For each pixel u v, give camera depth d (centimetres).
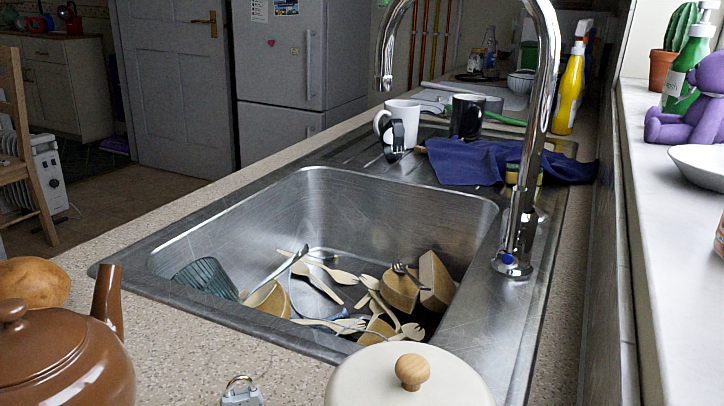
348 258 98.0
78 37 374.4
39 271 47.2
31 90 398.0
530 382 44.7
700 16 88.8
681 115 70.8
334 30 256.0
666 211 41.6
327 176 96.3
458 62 283.7
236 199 79.8
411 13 285.5
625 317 32.1
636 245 38.4
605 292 42.7
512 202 52.0
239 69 273.0
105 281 41.0
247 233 81.4
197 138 326.1
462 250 88.9
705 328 26.9
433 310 78.4
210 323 51.0
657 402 22.9
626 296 34.3
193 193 82.0
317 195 97.6
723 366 24.2
